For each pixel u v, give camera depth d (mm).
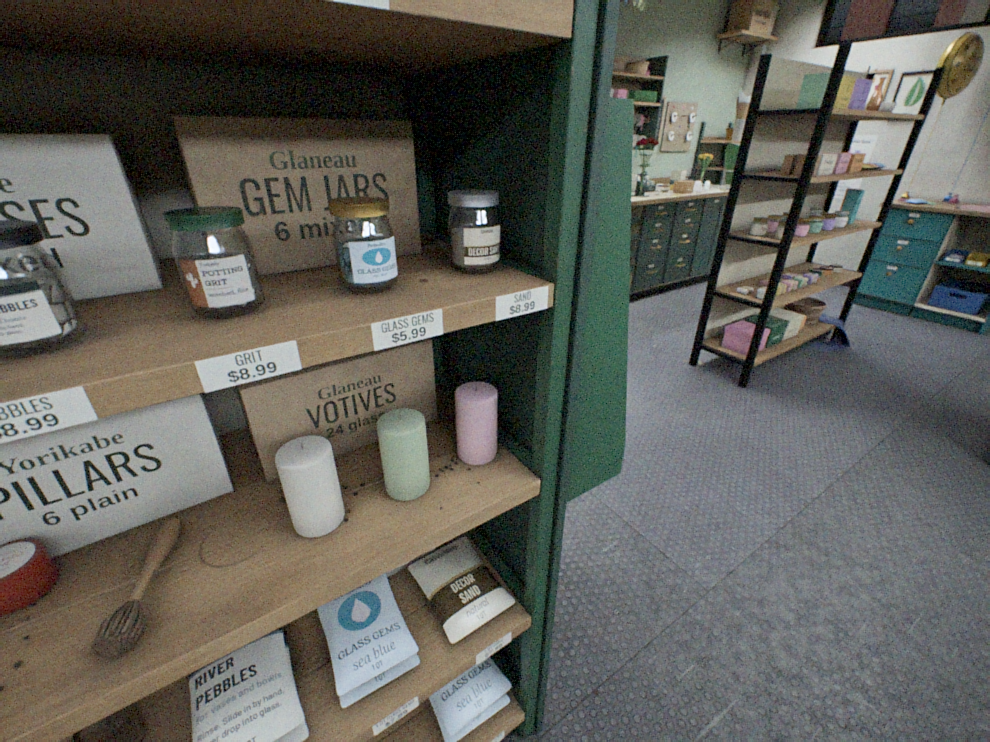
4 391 325
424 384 820
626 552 1615
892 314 3802
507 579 958
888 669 1265
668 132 4441
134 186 628
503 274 605
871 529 1716
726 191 4147
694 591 1478
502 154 647
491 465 749
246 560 580
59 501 562
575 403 675
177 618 510
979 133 3526
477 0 386
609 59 473
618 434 816
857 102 2337
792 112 2116
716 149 5000
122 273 513
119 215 493
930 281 3704
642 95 3819
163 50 525
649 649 1310
